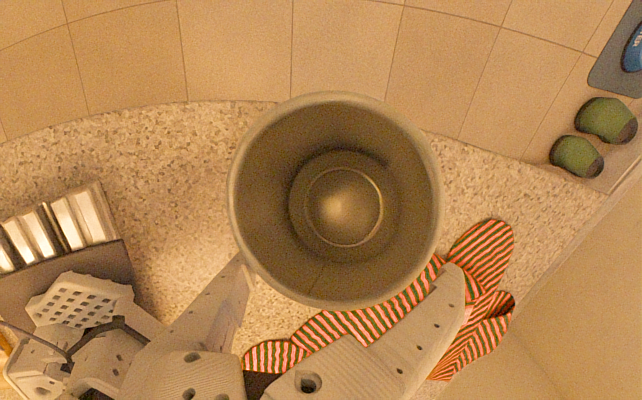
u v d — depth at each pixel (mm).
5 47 439
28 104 615
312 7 241
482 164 64
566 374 342
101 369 130
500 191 67
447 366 194
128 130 130
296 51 353
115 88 563
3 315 240
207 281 217
